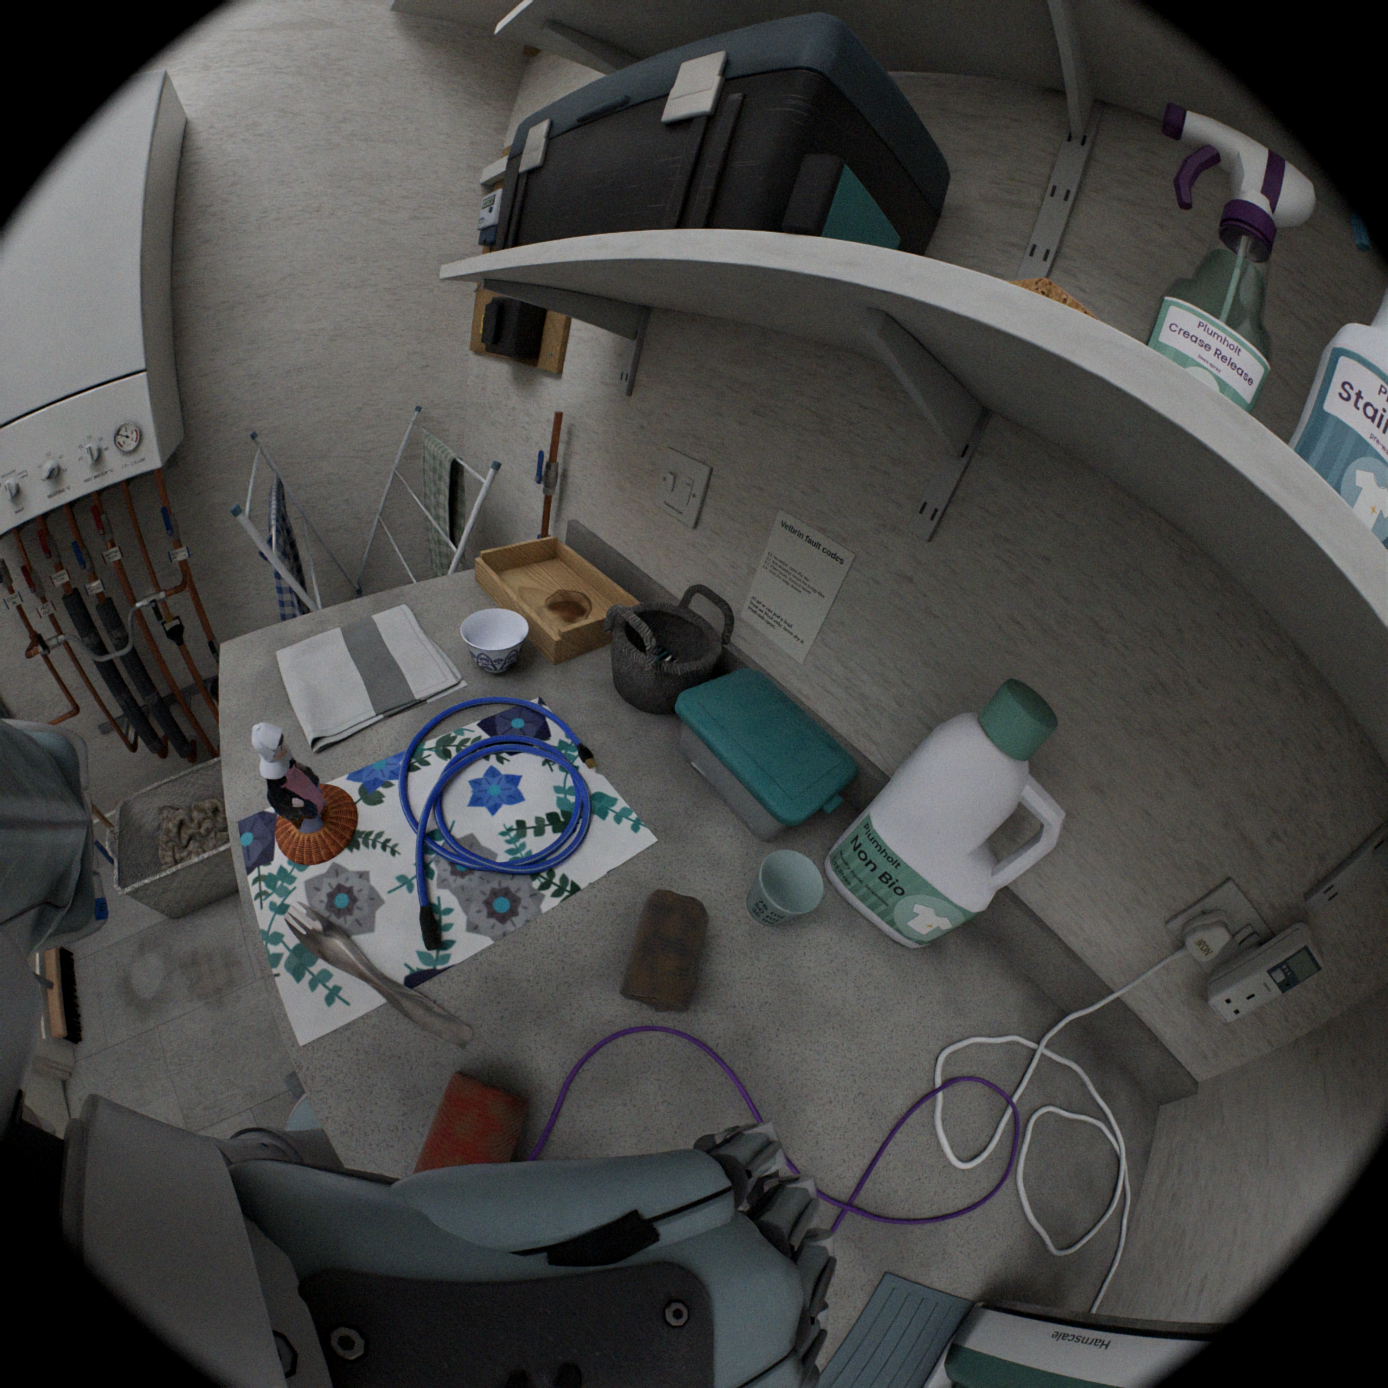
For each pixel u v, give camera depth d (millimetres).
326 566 990
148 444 365
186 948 679
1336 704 124
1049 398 141
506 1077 246
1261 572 110
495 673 535
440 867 348
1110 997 299
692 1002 324
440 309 772
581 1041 281
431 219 593
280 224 387
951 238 237
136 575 574
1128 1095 264
